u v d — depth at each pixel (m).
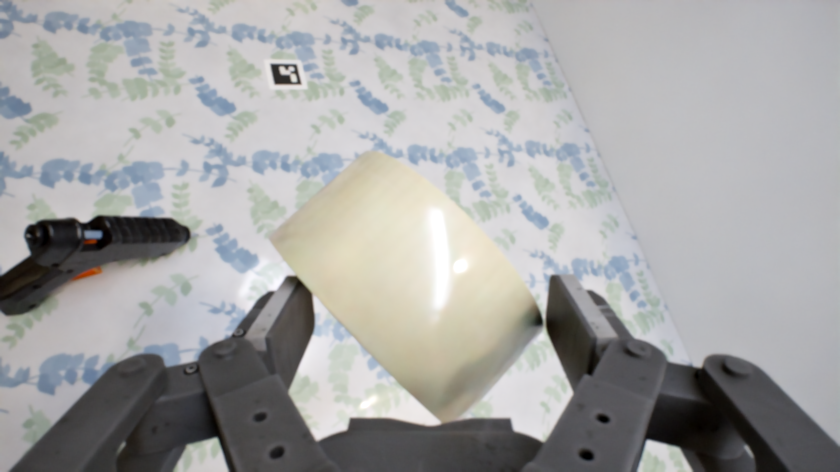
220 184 0.517
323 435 0.452
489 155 0.683
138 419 0.084
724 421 0.088
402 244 0.121
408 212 0.124
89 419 0.079
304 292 0.134
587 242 0.684
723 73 0.569
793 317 0.530
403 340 0.116
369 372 0.493
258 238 0.508
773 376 0.559
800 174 0.506
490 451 0.073
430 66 0.715
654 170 0.680
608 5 0.718
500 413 0.527
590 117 0.783
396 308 0.116
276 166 0.551
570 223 0.687
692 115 0.614
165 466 0.093
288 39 0.636
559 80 0.818
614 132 0.740
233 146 0.542
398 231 0.122
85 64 0.517
